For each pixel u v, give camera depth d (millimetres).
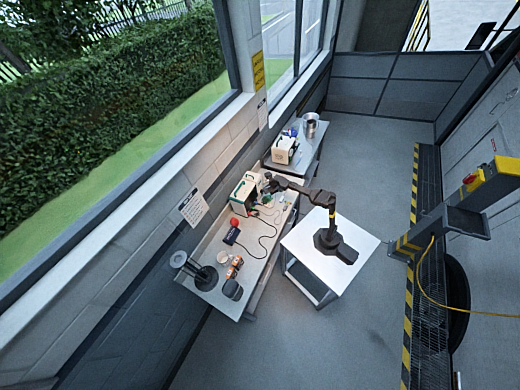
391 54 2689
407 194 2318
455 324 1446
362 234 1228
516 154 1455
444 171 2387
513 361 1036
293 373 1483
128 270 840
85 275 683
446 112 2748
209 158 1103
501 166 958
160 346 1246
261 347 1613
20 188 3195
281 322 1701
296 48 2032
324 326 1637
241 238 1341
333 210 965
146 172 875
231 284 1023
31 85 3282
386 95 3091
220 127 1086
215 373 1553
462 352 1342
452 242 1815
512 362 1039
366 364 1452
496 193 1031
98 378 877
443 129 2659
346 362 1476
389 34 4701
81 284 680
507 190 994
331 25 2553
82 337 746
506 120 1669
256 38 1150
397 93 3002
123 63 3931
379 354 1476
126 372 1033
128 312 915
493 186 1012
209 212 1281
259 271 1179
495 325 1188
